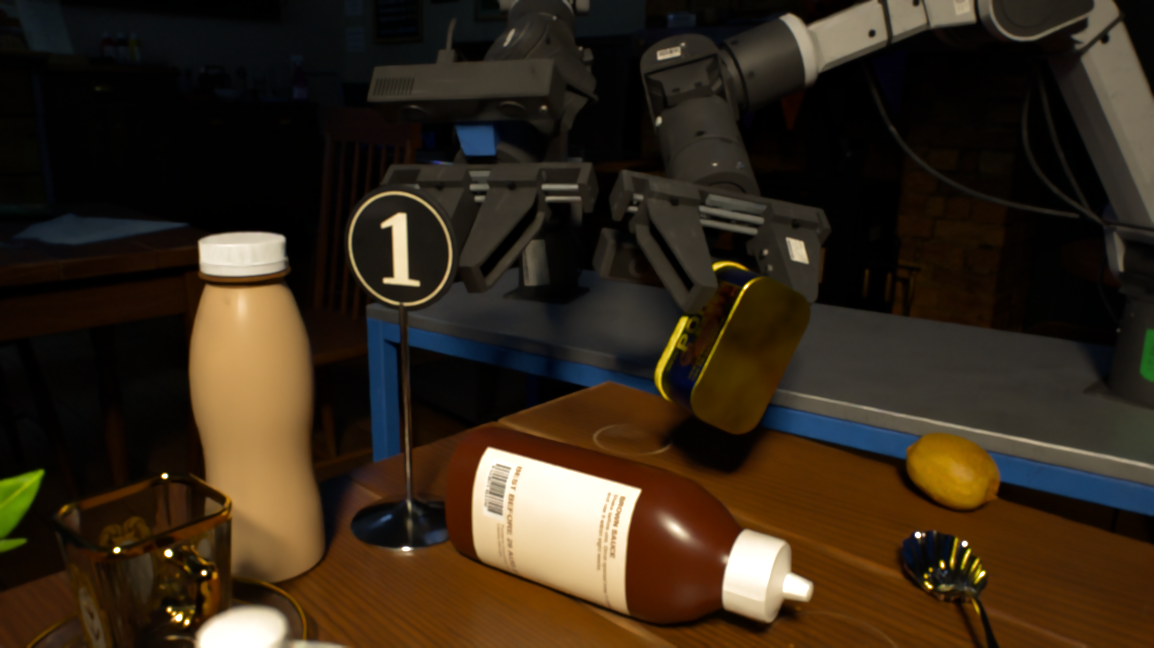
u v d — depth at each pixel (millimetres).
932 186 2826
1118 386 756
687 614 388
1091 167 2830
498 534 431
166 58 4934
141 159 4440
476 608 424
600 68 4144
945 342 928
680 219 531
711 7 3174
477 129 558
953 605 435
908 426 709
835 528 511
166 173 4544
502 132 574
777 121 3591
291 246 5389
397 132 1880
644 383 844
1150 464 620
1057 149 742
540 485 417
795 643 402
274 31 5366
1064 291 2951
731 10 3098
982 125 2693
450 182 568
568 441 632
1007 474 675
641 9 3971
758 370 493
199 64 5074
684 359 504
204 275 407
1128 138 672
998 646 379
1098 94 665
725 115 602
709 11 3181
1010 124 2641
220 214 4963
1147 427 692
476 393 2301
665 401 720
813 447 630
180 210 4634
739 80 637
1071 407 735
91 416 2618
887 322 1009
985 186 2713
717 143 574
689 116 598
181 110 4687
